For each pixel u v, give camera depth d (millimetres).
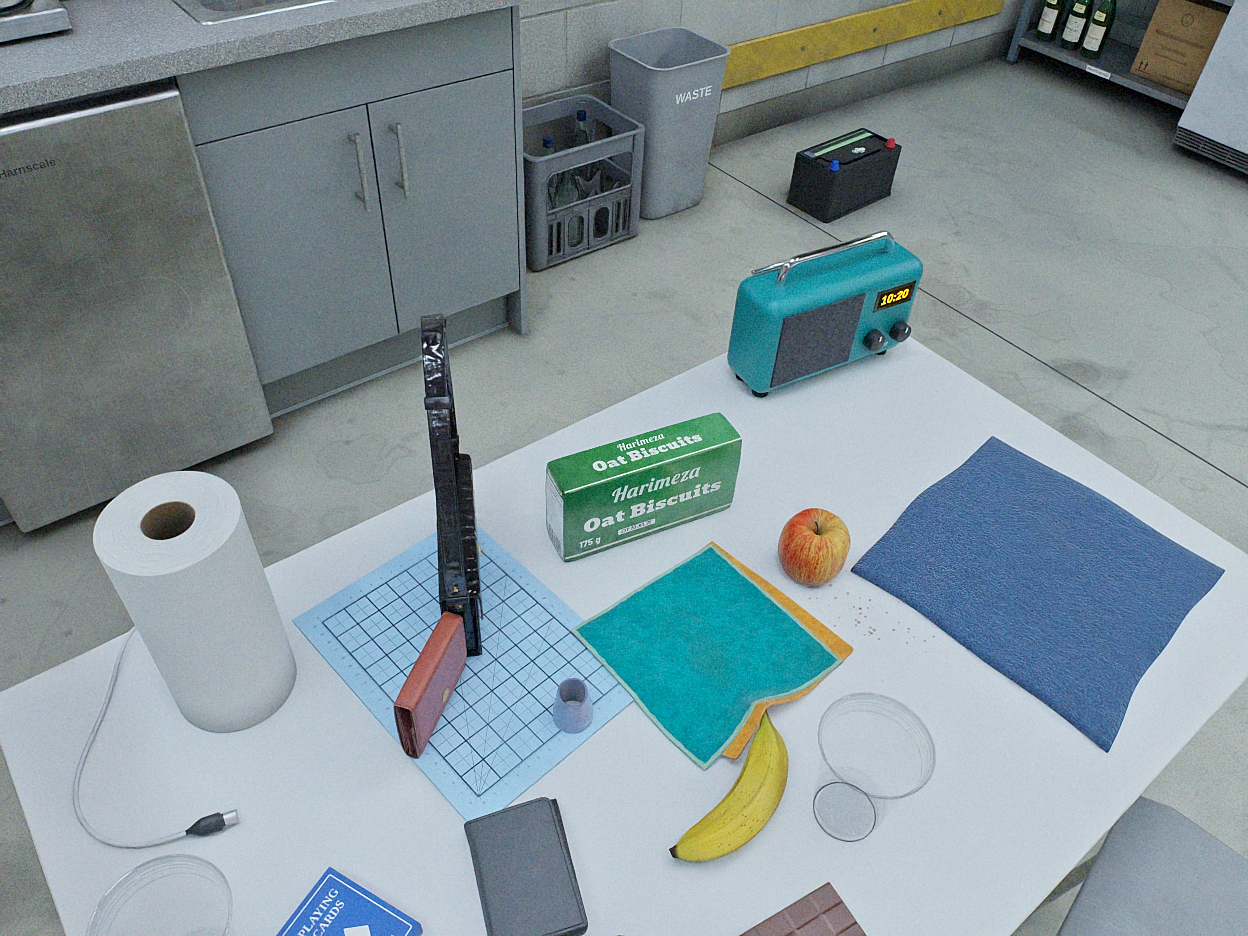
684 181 2994
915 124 3671
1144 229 3158
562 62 2803
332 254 2024
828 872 791
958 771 864
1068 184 3369
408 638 935
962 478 1141
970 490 1127
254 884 759
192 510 748
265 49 1648
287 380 2222
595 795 830
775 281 1161
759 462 1151
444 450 755
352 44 1782
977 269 2911
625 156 2945
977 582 1025
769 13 3213
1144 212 3247
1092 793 854
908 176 3344
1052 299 2810
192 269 1802
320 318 2101
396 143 1965
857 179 3045
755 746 842
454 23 1887
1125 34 4134
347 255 2049
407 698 786
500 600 975
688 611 976
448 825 804
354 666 909
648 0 2866
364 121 1890
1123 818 1169
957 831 822
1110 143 3648
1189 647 979
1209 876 1107
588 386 2402
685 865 789
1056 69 4193
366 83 1845
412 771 838
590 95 2842
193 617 738
